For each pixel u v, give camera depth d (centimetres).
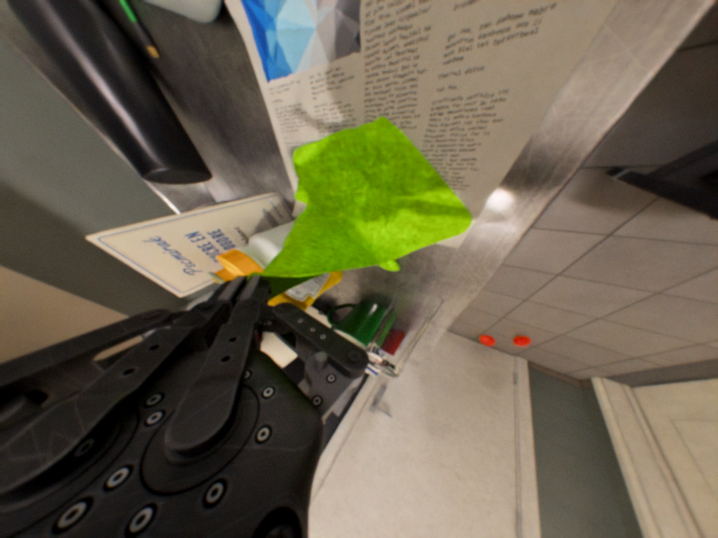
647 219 61.0
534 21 7.4
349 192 17.5
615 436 98.0
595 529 82.4
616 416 102.8
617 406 106.1
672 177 42.0
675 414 90.7
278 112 16.2
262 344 42.7
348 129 13.5
